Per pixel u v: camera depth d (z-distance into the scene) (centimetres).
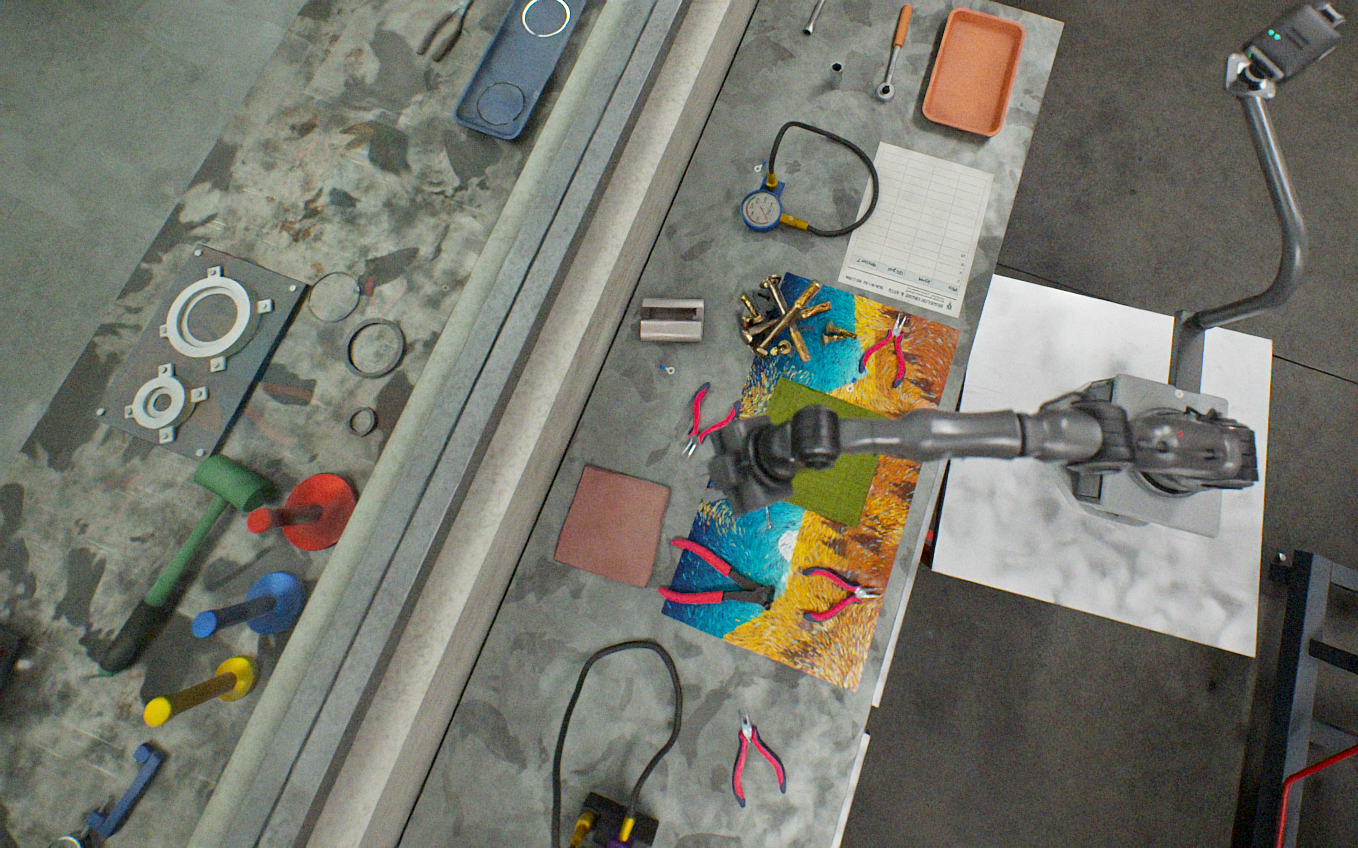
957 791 175.5
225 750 101.1
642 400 114.7
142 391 112.4
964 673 182.8
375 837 89.8
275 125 129.0
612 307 112.1
